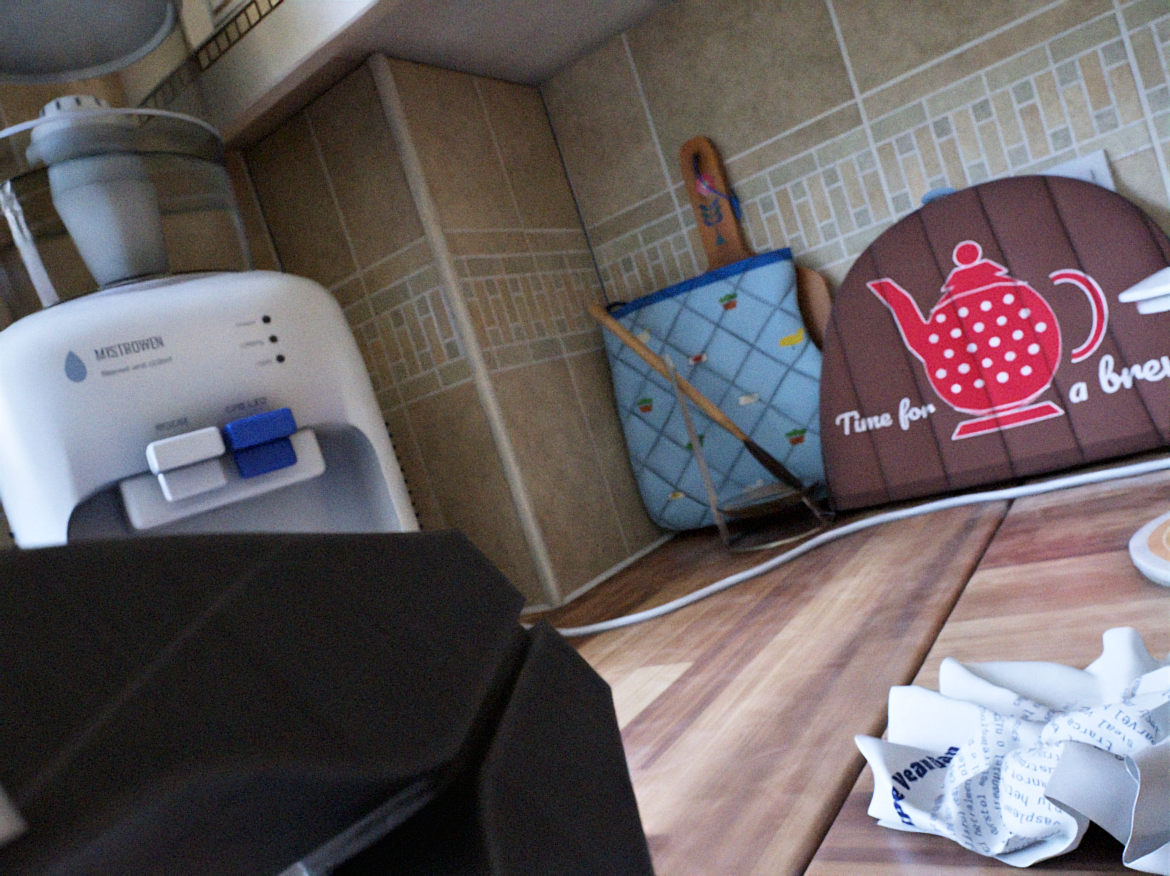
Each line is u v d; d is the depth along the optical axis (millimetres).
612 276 994
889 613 501
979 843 262
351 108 819
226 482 518
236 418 535
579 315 954
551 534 830
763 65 854
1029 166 753
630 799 65
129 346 513
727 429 811
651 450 925
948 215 755
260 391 544
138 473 514
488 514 836
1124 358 662
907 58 785
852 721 380
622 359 929
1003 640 413
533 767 58
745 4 851
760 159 875
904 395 761
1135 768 219
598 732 67
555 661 69
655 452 923
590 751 65
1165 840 219
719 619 601
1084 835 256
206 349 533
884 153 812
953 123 777
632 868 59
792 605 578
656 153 934
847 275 809
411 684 54
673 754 406
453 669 58
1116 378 664
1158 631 370
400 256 825
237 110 680
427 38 796
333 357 574
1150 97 698
